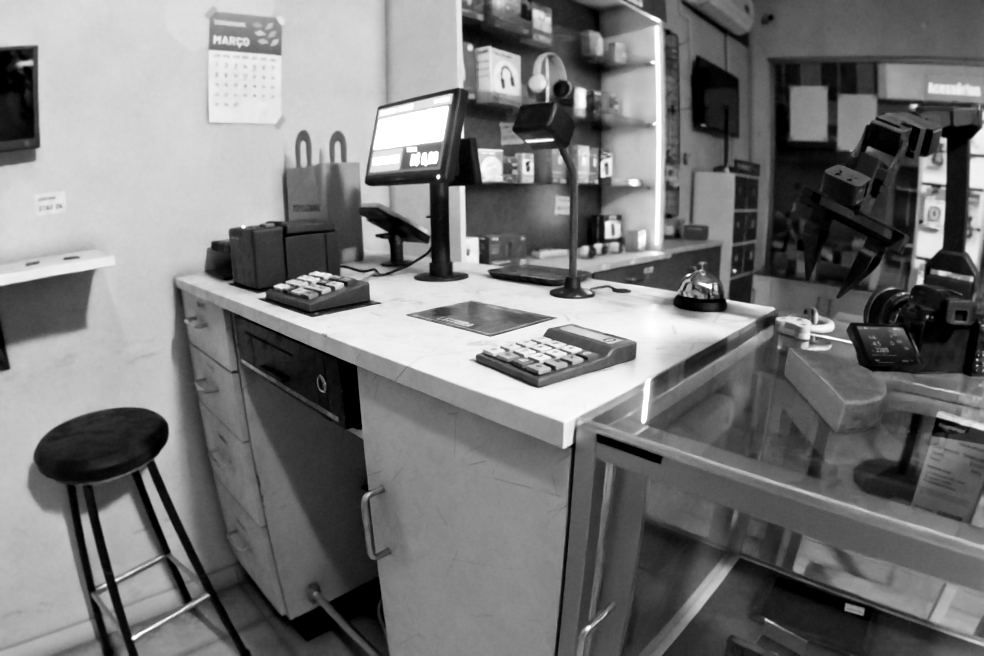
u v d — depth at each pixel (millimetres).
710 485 349
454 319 742
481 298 882
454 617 628
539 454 466
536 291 932
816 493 307
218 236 1329
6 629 1035
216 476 1401
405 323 732
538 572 498
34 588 1091
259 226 1038
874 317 565
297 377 822
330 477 1283
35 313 1038
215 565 1473
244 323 960
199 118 1223
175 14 1108
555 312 777
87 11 961
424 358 582
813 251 623
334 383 731
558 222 2256
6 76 830
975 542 229
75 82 991
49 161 995
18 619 1060
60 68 957
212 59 1204
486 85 1686
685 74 2873
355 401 740
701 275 780
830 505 292
